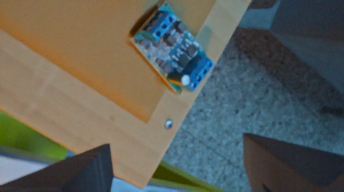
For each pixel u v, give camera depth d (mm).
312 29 925
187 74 273
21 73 226
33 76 229
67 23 234
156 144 279
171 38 262
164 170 611
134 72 262
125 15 252
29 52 226
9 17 217
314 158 100
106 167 129
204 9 281
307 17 945
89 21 241
